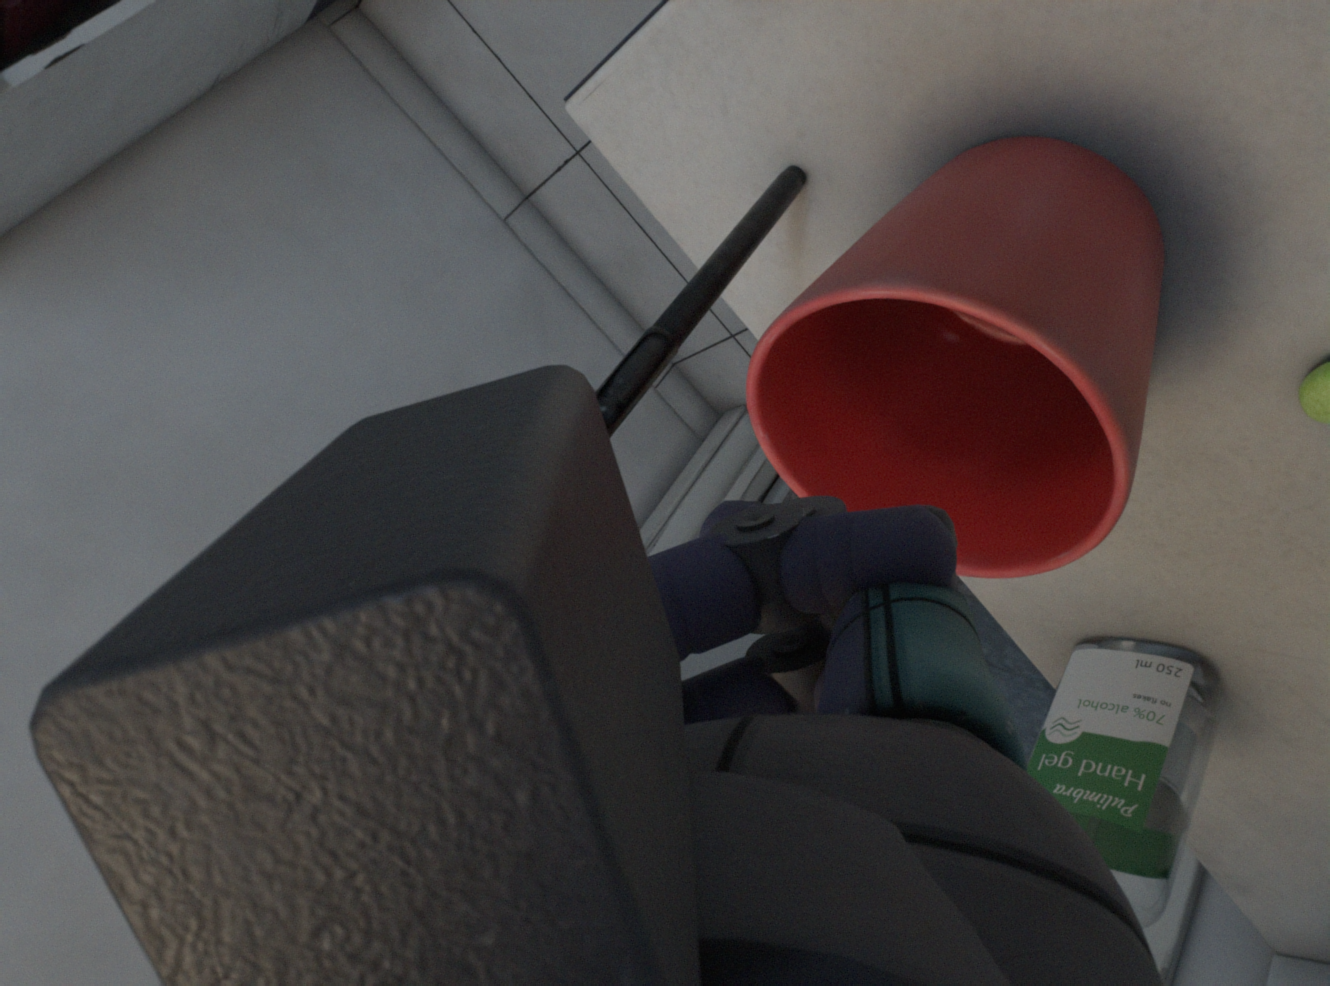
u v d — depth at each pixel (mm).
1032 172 279
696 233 400
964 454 332
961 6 284
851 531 101
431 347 1694
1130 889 669
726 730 64
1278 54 252
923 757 61
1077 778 405
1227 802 493
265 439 1518
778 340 280
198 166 1529
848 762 60
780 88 334
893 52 305
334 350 1600
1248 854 516
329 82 1671
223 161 1552
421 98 1753
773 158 355
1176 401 342
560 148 1709
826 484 324
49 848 1283
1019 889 53
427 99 1760
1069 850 58
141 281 1457
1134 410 248
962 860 53
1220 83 264
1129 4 262
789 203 347
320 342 1589
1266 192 278
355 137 1681
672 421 1954
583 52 1538
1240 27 252
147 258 1467
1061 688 443
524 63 1615
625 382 294
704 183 380
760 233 335
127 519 1397
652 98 364
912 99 312
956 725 77
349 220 1651
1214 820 509
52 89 1104
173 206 1499
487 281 1775
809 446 322
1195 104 271
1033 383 338
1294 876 508
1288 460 336
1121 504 256
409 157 1731
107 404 1406
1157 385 341
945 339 351
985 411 339
